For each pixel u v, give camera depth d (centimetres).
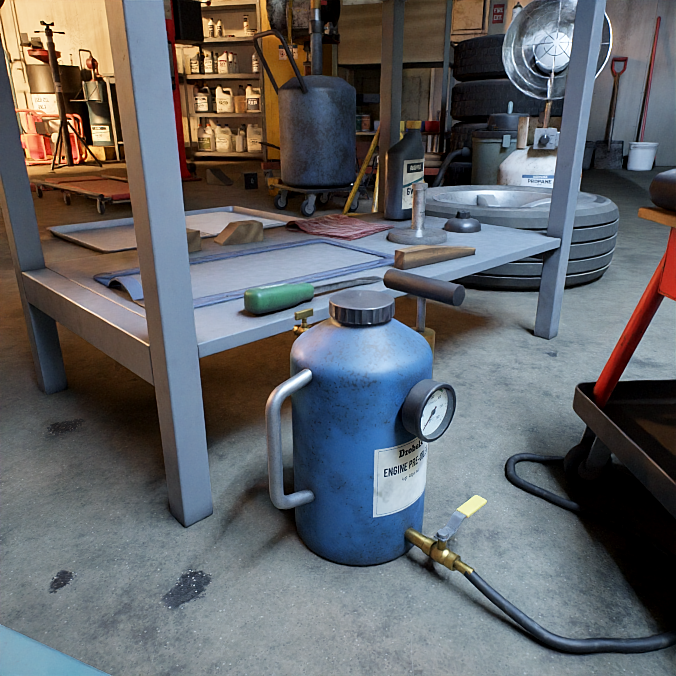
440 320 135.0
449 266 93.7
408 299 150.7
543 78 209.2
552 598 56.9
